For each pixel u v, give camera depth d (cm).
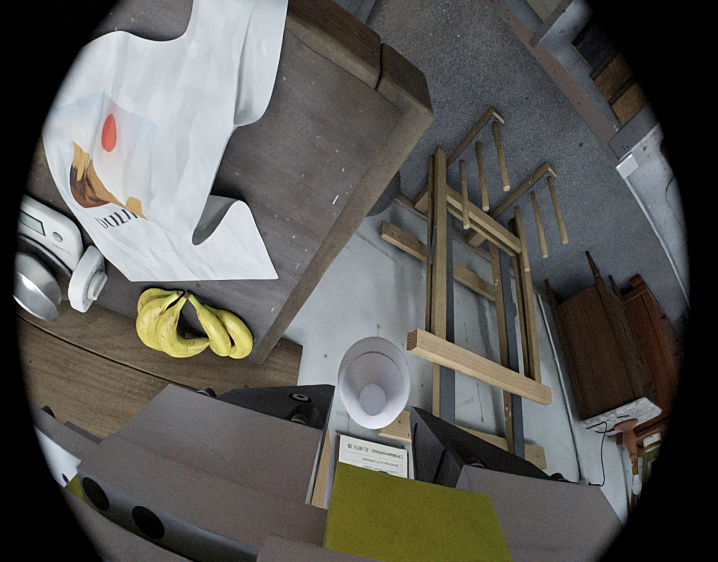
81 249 40.6
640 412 116.3
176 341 51.0
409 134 27.5
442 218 106.2
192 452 5.8
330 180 31.5
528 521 5.9
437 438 9.6
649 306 149.6
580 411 132.4
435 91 105.3
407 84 26.3
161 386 56.9
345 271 100.0
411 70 29.1
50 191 34.1
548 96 101.0
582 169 119.9
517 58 93.6
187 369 60.9
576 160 117.4
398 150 28.8
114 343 55.2
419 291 116.1
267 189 32.9
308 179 31.6
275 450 6.4
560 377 146.1
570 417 135.1
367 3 86.9
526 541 5.4
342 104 25.8
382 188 32.0
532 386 104.2
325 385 13.4
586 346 139.7
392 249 118.6
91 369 51.2
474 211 118.6
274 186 32.5
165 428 6.1
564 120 106.3
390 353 12.5
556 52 54.3
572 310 152.0
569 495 6.7
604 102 59.3
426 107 26.1
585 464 128.3
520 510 6.1
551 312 176.4
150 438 5.7
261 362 67.6
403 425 81.0
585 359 138.3
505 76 98.5
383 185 31.8
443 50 95.1
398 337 99.6
